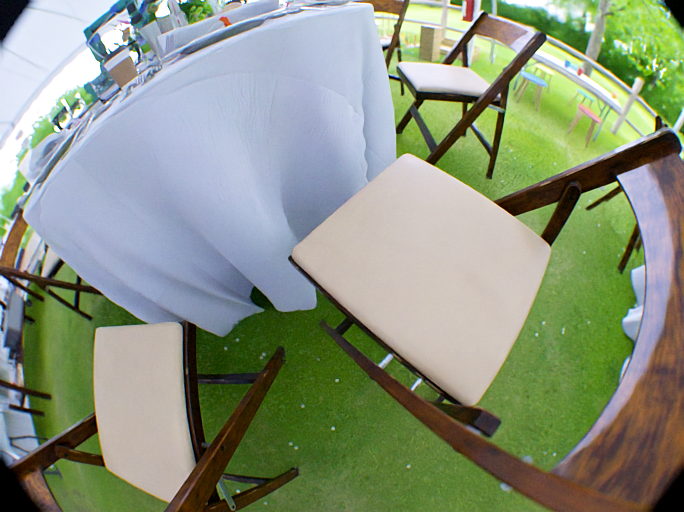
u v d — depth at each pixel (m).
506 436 0.493
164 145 0.239
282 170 0.511
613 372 0.463
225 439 0.275
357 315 0.322
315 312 0.789
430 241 0.360
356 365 0.691
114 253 0.314
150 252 0.370
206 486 0.172
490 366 0.259
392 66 1.901
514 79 1.855
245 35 0.209
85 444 0.389
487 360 0.263
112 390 0.253
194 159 0.279
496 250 0.341
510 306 0.294
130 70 0.232
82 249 0.271
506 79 0.533
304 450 0.557
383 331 0.304
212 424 0.593
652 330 0.059
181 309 0.541
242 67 0.246
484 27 0.577
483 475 0.423
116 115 0.166
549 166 1.065
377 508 0.427
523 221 0.889
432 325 0.298
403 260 0.349
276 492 0.470
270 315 0.795
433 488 0.445
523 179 1.016
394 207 0.399
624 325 0.531
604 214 0.858
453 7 1.912
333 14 0.276
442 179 0.425
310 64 0.314
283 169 0.511
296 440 0.566
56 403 0.465
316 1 0.415
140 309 0.559
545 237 0.349
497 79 0.548
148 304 0.592
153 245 0.379
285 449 0.559
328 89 0.367
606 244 0.748
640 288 0.549
